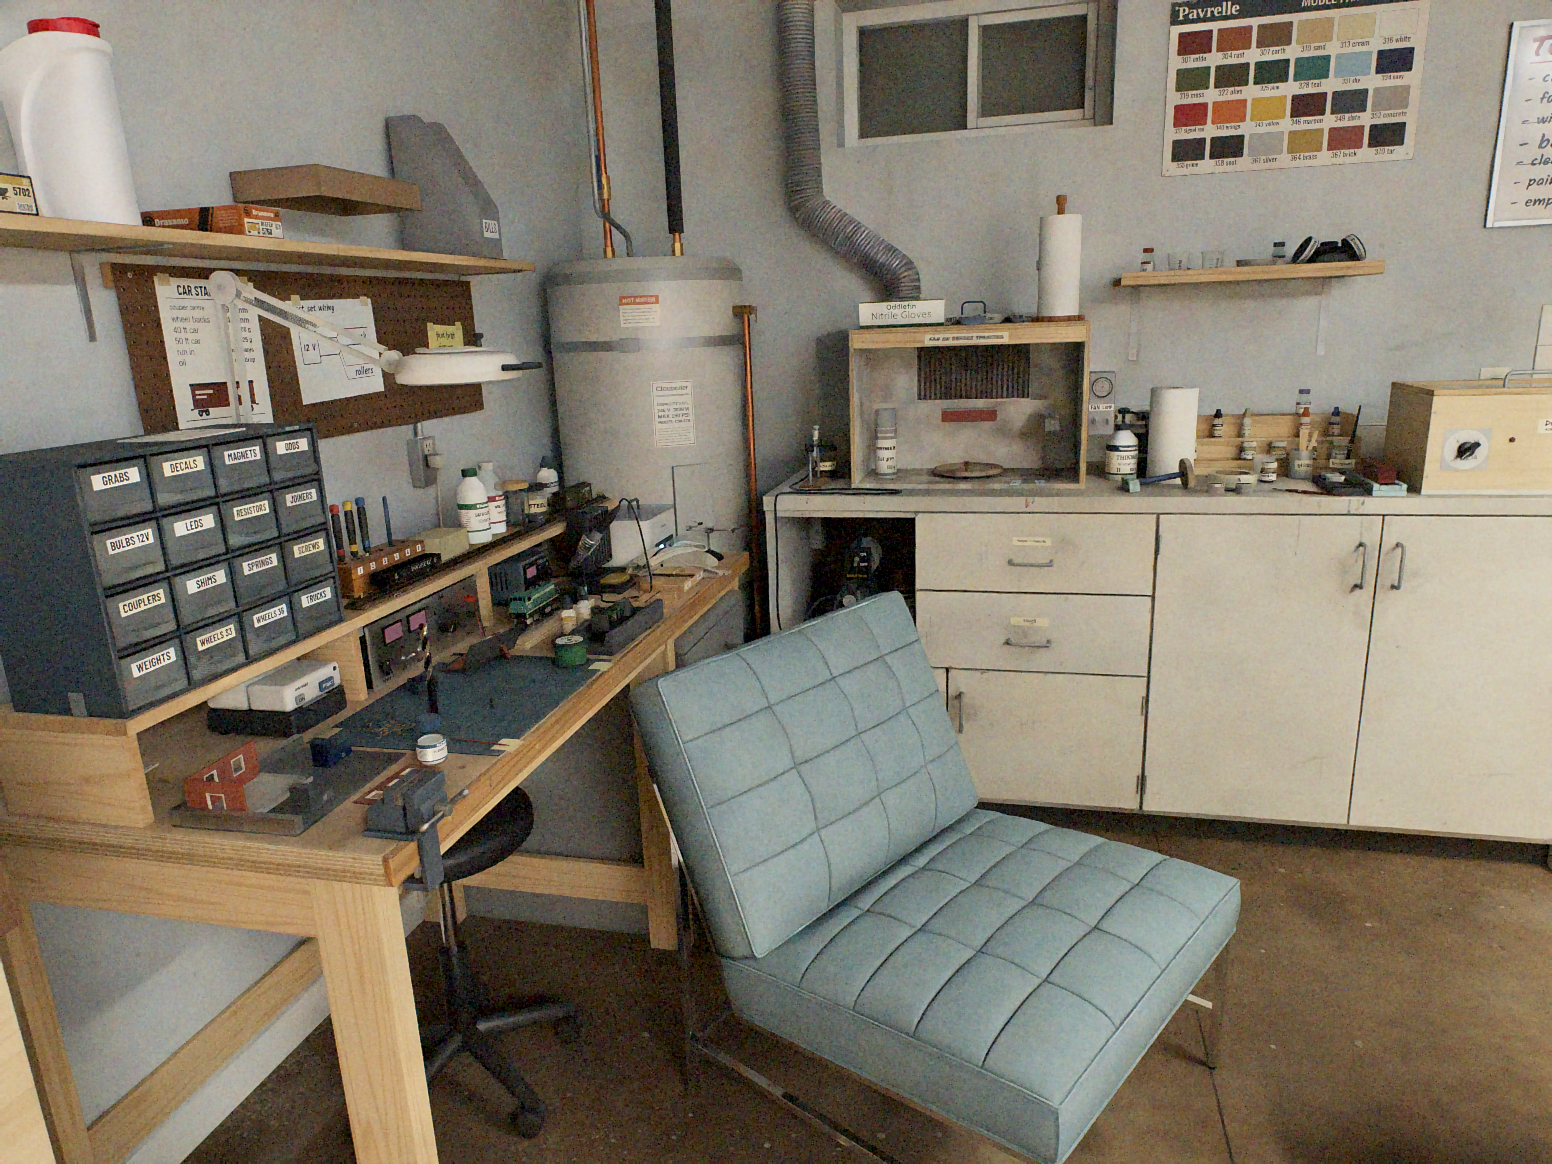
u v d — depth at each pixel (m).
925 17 2.878
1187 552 2.366
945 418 2.665
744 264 3.052
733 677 1.672
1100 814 2.664
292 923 1.193
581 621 1.919
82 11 1.492
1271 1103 1.739
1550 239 2.549
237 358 1.524
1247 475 2.438
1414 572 2.259
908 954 1.514
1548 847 2.414
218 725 1.465
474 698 1.575
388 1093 1.211
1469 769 2.338
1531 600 2.216
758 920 1.594
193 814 1.188
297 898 1.181
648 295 2.567
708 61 2.927
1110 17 2.768
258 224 1.578
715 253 3.065
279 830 1.167
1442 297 2.637
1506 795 2.333
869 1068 1.463
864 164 2.897
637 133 3.029
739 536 2.862
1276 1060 1.837
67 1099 1.397
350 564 1.672
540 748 1.449
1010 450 2.780
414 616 1.722
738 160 2.978
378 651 1.634
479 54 2.551
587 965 2.193
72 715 1.190
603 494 2.523
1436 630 2.279
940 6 2.861
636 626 1.845
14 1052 0.794
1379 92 2.552
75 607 1.145
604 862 2.241
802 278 3.022
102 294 1.536
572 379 2.694
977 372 2.767
